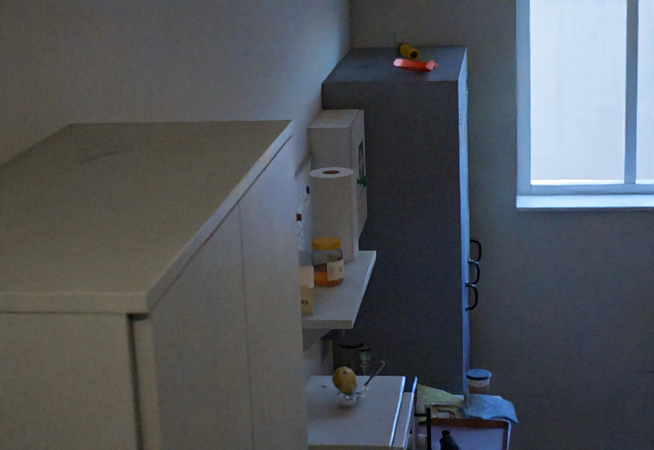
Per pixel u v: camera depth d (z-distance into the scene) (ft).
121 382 3.720
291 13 12.547
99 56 6.710
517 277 17.636
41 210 4.614
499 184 17.360
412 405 11.294
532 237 17.475
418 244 14.721
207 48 9.085
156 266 3.889
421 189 14.563
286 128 5.917
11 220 4.495
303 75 13.238
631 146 17.580
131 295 3.652
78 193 4.840
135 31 7.354
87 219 4.463
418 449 11.750
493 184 17.371
